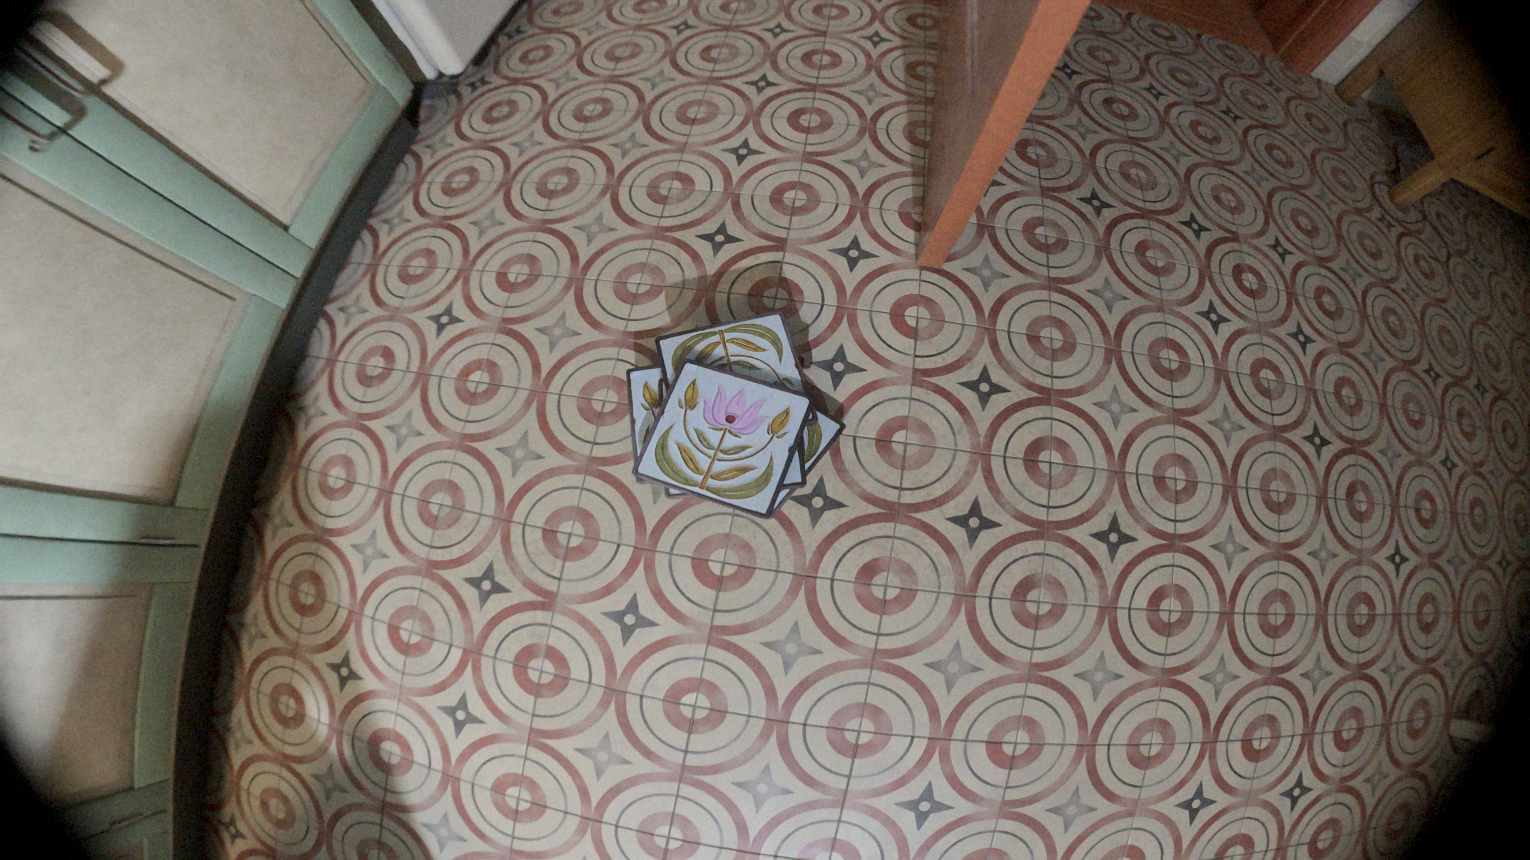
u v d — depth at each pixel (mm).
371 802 529
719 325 627
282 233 595
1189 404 642
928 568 602
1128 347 673
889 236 743
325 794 530
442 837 515
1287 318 673
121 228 380
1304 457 604
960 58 610
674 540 628
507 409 692
